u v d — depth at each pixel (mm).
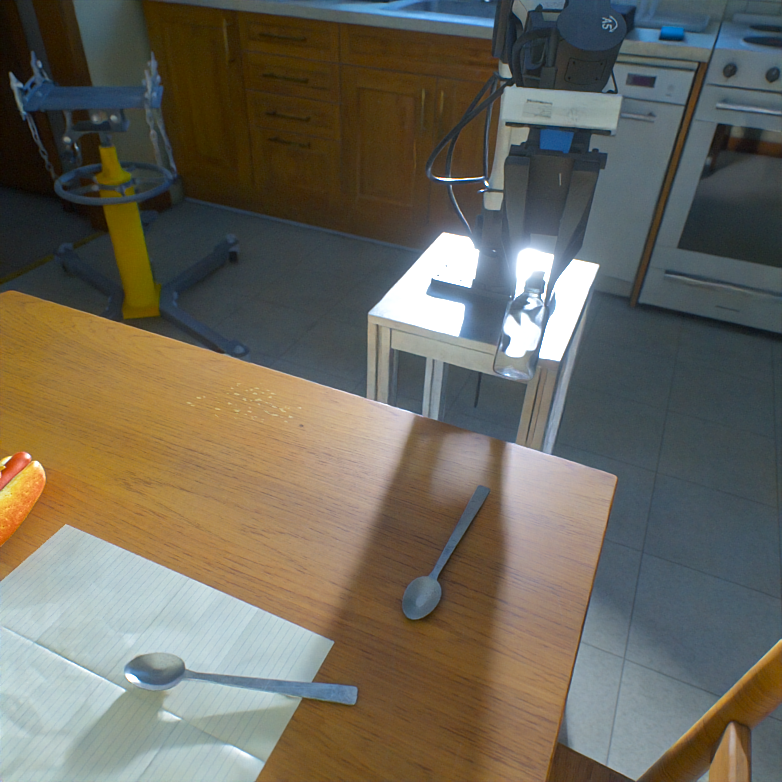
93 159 2700
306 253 2813
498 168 931
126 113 2775
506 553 628
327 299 2500
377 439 753
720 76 1978
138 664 520
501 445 752
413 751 480
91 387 812
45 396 795
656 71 2064
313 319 2379
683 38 2020
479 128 2401
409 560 617
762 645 1387
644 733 1230
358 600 580
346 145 2657
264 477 698
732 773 533
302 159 2779
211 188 3144
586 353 2262
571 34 530
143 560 606
